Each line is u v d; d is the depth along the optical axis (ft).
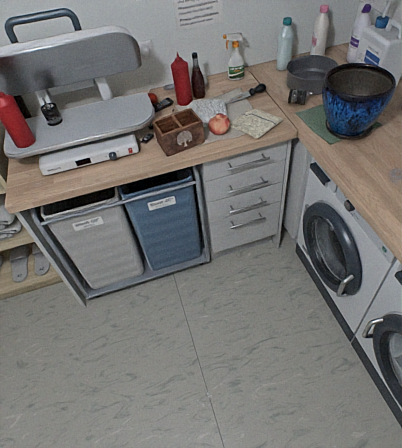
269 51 6.434
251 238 6.974
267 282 7.001
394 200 4.186
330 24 6.422
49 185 4.826
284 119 5.373
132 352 6.320
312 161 5.558
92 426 5.616
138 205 5.588
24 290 7.220
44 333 6.683
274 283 6.975
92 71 4.814
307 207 6.008
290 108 5.542
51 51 4.237
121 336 6.525
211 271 7.260
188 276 7.226
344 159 4.703
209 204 5.924
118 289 7.163
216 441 5.357
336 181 4.568
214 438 5.384
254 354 6.132
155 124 4.941
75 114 5.142
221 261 7.397
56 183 4.842
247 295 6.853
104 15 5.266
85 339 6.544
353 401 5.561
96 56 4.554
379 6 5.877
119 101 5.278
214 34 5.932
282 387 5.766
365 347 5.584
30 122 5.096
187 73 5.489
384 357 4.913
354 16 6.454
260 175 5.799
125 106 5.179
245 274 7.154
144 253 6.619
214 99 5.758
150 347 6.351
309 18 6.228
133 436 5.483
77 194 4.814
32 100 5.808
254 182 5.874
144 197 5.408
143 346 6.373
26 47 4.155
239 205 6.170
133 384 5.972
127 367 6.159
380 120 5.170
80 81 4.943
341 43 6.756
